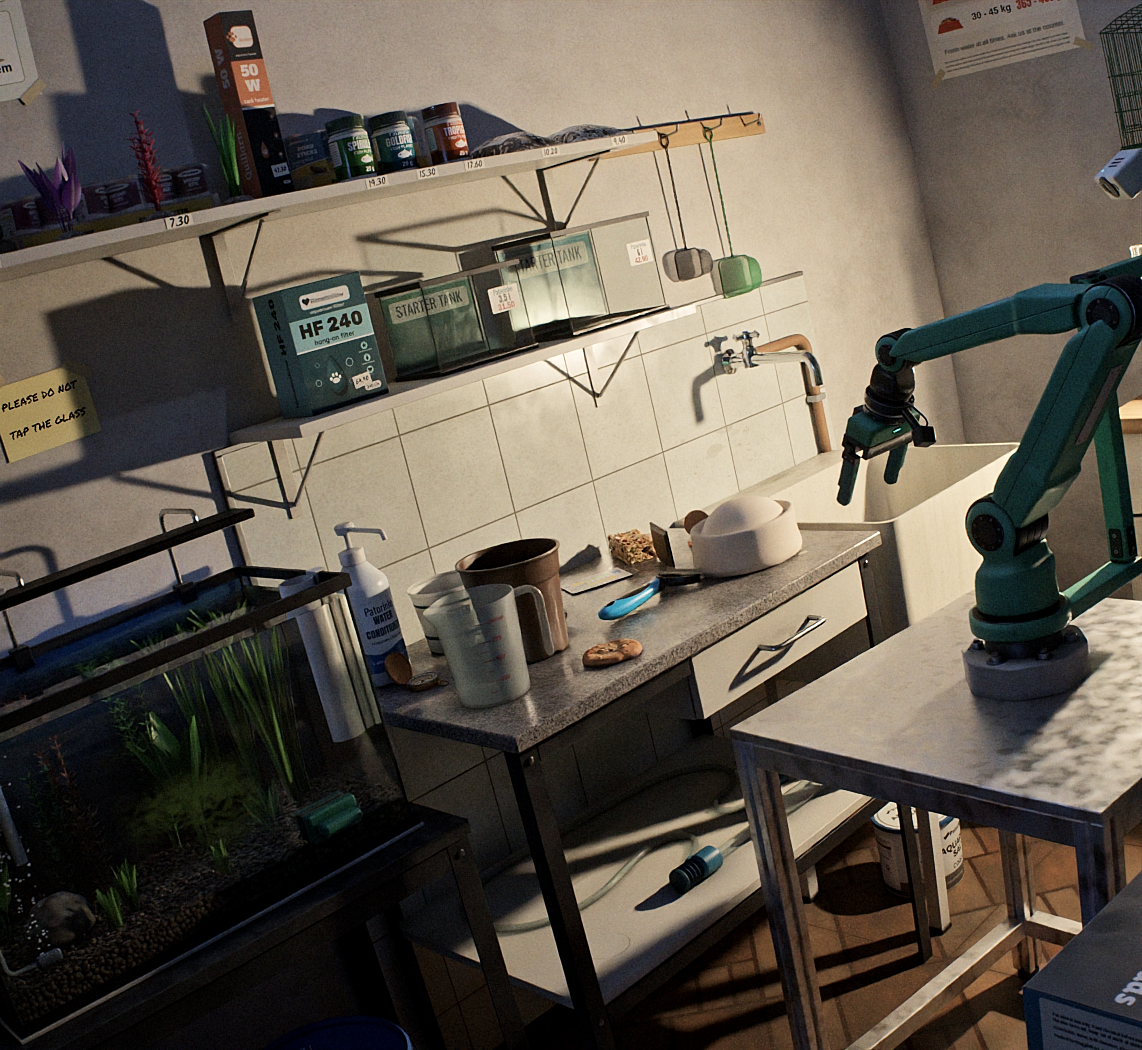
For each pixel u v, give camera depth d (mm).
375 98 2122
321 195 1801
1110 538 1776
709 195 2688
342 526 1948
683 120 2633
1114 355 1427
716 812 2292
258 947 1514
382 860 1659
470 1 2252
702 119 2673
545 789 1718
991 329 1541
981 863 2671
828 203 2970
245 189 1884
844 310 3013
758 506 2155
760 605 1981
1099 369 1430
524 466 2349
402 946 2129
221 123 1741
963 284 3241
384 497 2145
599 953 1916
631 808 2389
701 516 2418
